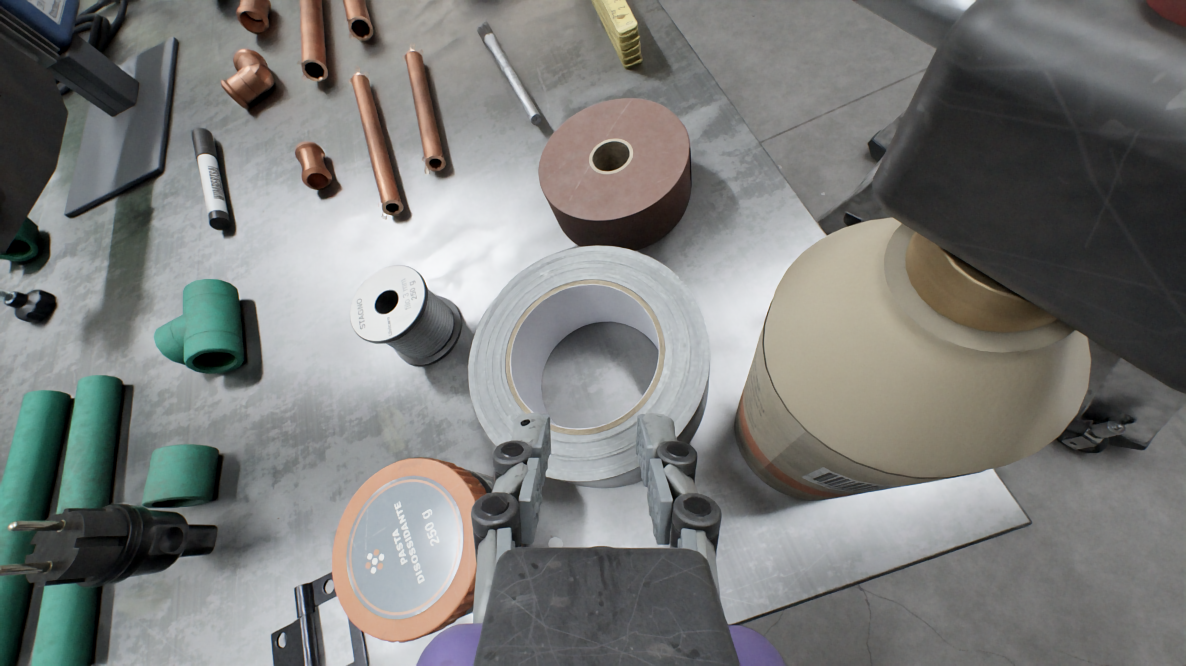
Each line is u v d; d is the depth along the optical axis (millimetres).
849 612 887
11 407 393
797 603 210
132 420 353
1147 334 54
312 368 329
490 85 395
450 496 203
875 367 92
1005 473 907
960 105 53
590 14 398
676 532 123
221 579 285
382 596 194
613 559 66
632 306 244
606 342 281
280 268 375
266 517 294
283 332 349
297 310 353
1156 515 831
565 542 244
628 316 265
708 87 335
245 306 369
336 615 259
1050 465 895
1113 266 52
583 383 275
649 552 67
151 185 467
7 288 462
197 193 442
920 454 97
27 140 405
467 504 200
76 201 479
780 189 290
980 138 54
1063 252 55
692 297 223
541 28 407
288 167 422
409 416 295
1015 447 93
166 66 541
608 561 65
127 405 360
